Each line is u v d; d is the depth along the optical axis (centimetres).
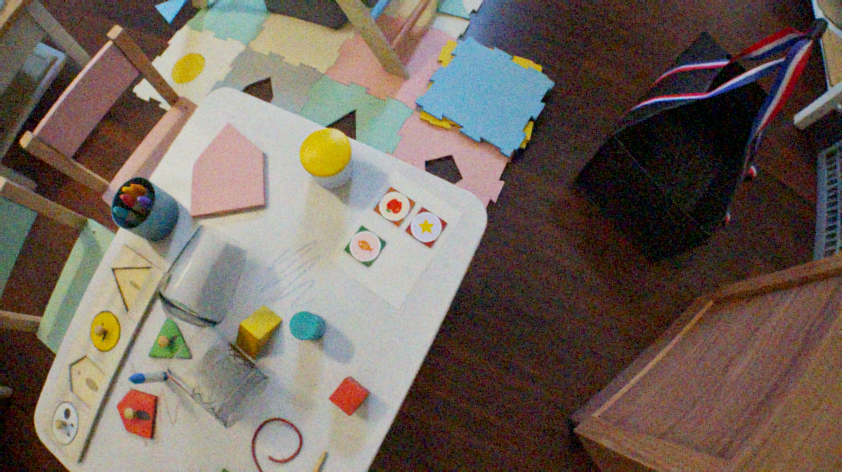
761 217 104.5
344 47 117.5
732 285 84.8
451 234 52.3
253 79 114.2
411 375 47.3
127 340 46.7
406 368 47.5
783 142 112.8
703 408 55.1
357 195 53.7
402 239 52.0
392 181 54.3
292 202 53.4
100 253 70.1
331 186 53.0
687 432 52.7
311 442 44.8
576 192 105.7
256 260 51.1
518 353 93.8
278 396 46.3
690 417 55.7
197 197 52.4
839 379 38.9
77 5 129.4
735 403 49.4
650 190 83.7
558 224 103.1
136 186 45.9
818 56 127.8
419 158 106.8
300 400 46.2
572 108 113.3
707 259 100.6
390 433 88.3
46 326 65.3
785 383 43.3
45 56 97.2
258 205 52.4
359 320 49.1
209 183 53.0
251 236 52.0
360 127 109.4
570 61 118.5
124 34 59.3
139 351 47.2
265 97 113.4
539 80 112.4
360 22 98.3
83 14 127.4
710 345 71.7
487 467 86.0
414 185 54.1
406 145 107.9
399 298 49.9
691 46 96.4
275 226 52.4
